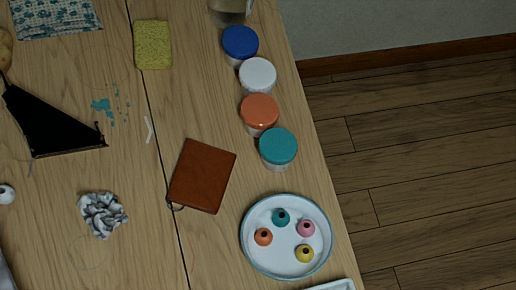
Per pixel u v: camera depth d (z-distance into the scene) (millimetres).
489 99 2079
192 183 944
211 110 1007
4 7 1000
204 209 935
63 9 1013
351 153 1910
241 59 1010
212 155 968
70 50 996
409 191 1902
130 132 967
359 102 1978
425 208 1892
